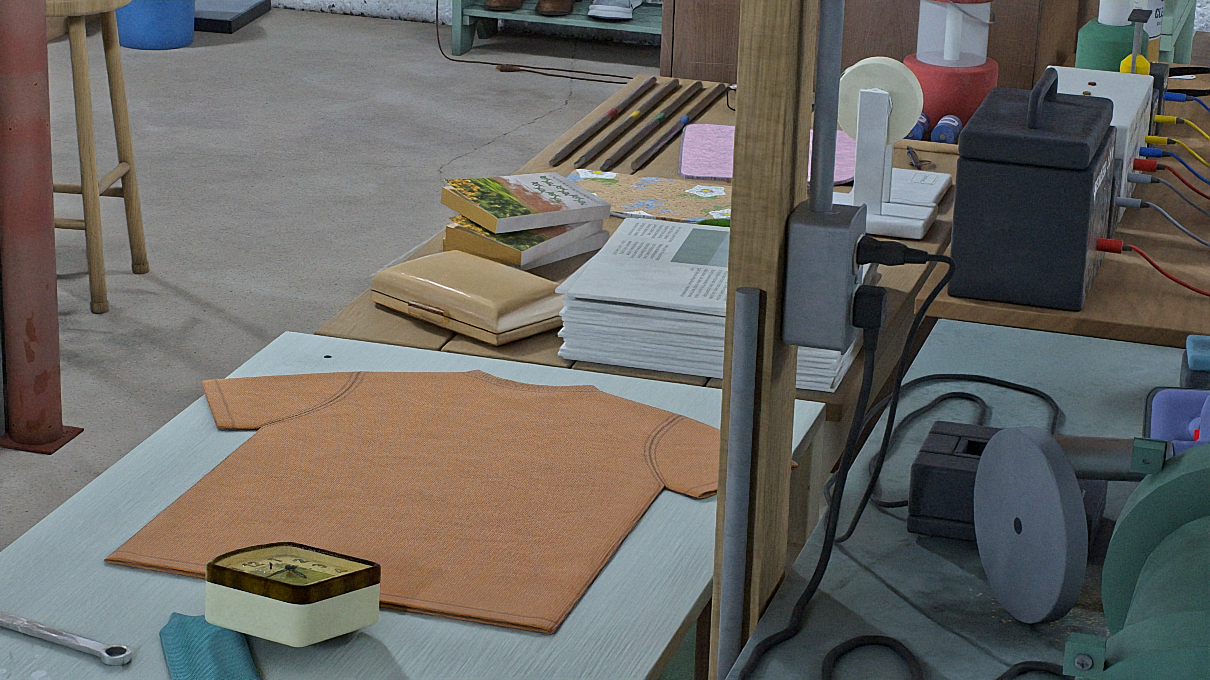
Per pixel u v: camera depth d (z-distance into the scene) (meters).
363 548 2.305
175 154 6.365
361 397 2.643
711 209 3.353
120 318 5.260
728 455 2.034
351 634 2.157
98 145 6.417
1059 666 1.991
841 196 3.361
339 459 2.491
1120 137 3.053
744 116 1.963
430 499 2.409
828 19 1.959
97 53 7.271
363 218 5.931
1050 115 2.823
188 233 5.789
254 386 2.663
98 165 6.257
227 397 2.631
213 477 2.440
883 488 2.322
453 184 3.141
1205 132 3.483
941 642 2.040
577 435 2.566
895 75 3.245
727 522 2.049
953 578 2.150
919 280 3.130
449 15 7.709
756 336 2.001
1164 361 2.650
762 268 1.996
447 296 2.898
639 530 2.370
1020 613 2.070
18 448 4.606
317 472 2.460
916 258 2.000
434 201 6.070
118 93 5.369
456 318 2.889
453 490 2.430
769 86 1.950
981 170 2.764
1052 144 2.731
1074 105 2.865
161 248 5.685
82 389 4.890
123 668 2.089
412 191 6.139
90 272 5.265
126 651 2.103
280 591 2.080
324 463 2.481
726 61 4.012
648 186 3.439
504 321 2.856
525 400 2.646
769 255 1.991
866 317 2.017
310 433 2.550
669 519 2.395
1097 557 2.198
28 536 2.317
